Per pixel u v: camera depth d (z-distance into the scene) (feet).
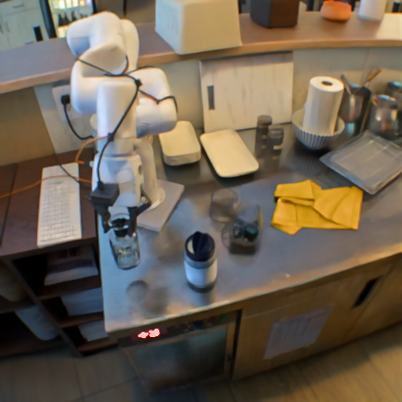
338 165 3.545
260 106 4.144
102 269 2.802
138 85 2.003
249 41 3.677
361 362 4.626
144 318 2.483
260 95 4.068
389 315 4.230
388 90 4.355
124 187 2.162
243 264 2.815
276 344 3.619
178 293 2.633
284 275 2.725
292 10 3.941
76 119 3.803
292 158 3.822
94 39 2.398
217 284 2.684
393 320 4.481
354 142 3.853
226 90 3.933
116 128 1.962
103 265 2.832
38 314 4.210
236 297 2.597
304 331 3.581
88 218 3.224
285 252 2.890
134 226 2.316
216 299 2.589
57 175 3.620
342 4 4.439
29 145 3.845
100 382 4.538
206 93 3.894
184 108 4.094
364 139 3.888
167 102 2.611
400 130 4.260
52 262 3.676
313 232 3.040
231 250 2.922
